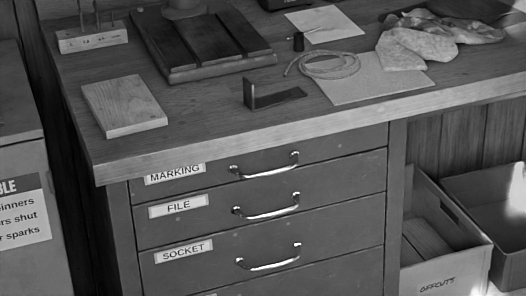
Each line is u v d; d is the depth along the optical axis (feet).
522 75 5.988
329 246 6.333
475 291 7.759
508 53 6.203
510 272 7.722
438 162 9.287
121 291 5.976
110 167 5.317
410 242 8.265
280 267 6.282
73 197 8.070
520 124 9.370
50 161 7.819
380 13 6.882
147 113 5.652
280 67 6.218
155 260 5.893
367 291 6.672
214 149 5.491
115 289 7.133
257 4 7.158
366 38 6.529
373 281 6.641
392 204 6.330
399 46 6.295
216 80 6.106
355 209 6.243
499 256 7.698
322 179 6.019
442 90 5.836
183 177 5.650
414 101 5.807
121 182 5.521
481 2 6.914
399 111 5.807
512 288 7.848
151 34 6.500
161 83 6.111
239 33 6.438
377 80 5.953
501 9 6.786
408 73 6.011
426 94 5.810
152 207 5.680
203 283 6.127
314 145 5.859
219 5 6.964
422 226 8.455
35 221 6.271
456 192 8.709
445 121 9.030
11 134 5.901
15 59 6.840
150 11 6.934
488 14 6.700
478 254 7.545
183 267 6.003
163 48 6.295
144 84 5.983
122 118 5.615
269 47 6.220
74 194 8.058
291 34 6.657
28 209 6.206
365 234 6.388
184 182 5.671
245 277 6.223
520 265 7.731
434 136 9.080
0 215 6.160
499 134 9.346
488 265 7.652
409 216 8.803
